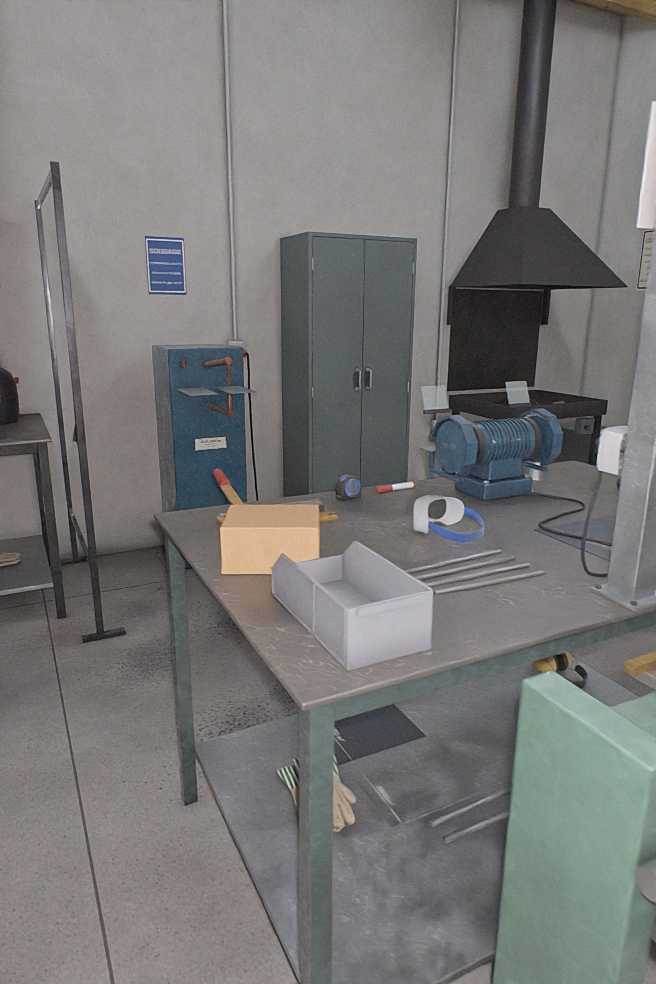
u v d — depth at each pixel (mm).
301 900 1047
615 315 4875
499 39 4161
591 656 2740
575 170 4681
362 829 1584
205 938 1500
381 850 1523
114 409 3661
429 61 3988
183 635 1761
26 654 2720
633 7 4021
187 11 3340
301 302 3678
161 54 3335
